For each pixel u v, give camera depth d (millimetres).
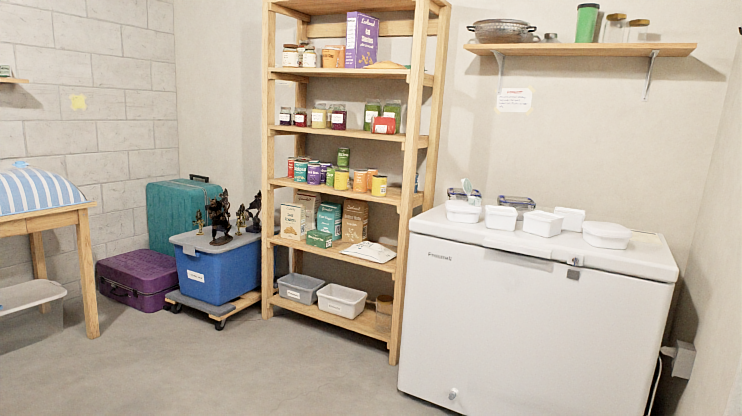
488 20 1849
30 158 2440
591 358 1570
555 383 1649
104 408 1828
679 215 1850
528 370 1691
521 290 1650
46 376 2005
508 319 1694
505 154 2153
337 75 2342
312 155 2710
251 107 2878
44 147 2493
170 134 3203
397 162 2441
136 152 2994
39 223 2024
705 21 1696
